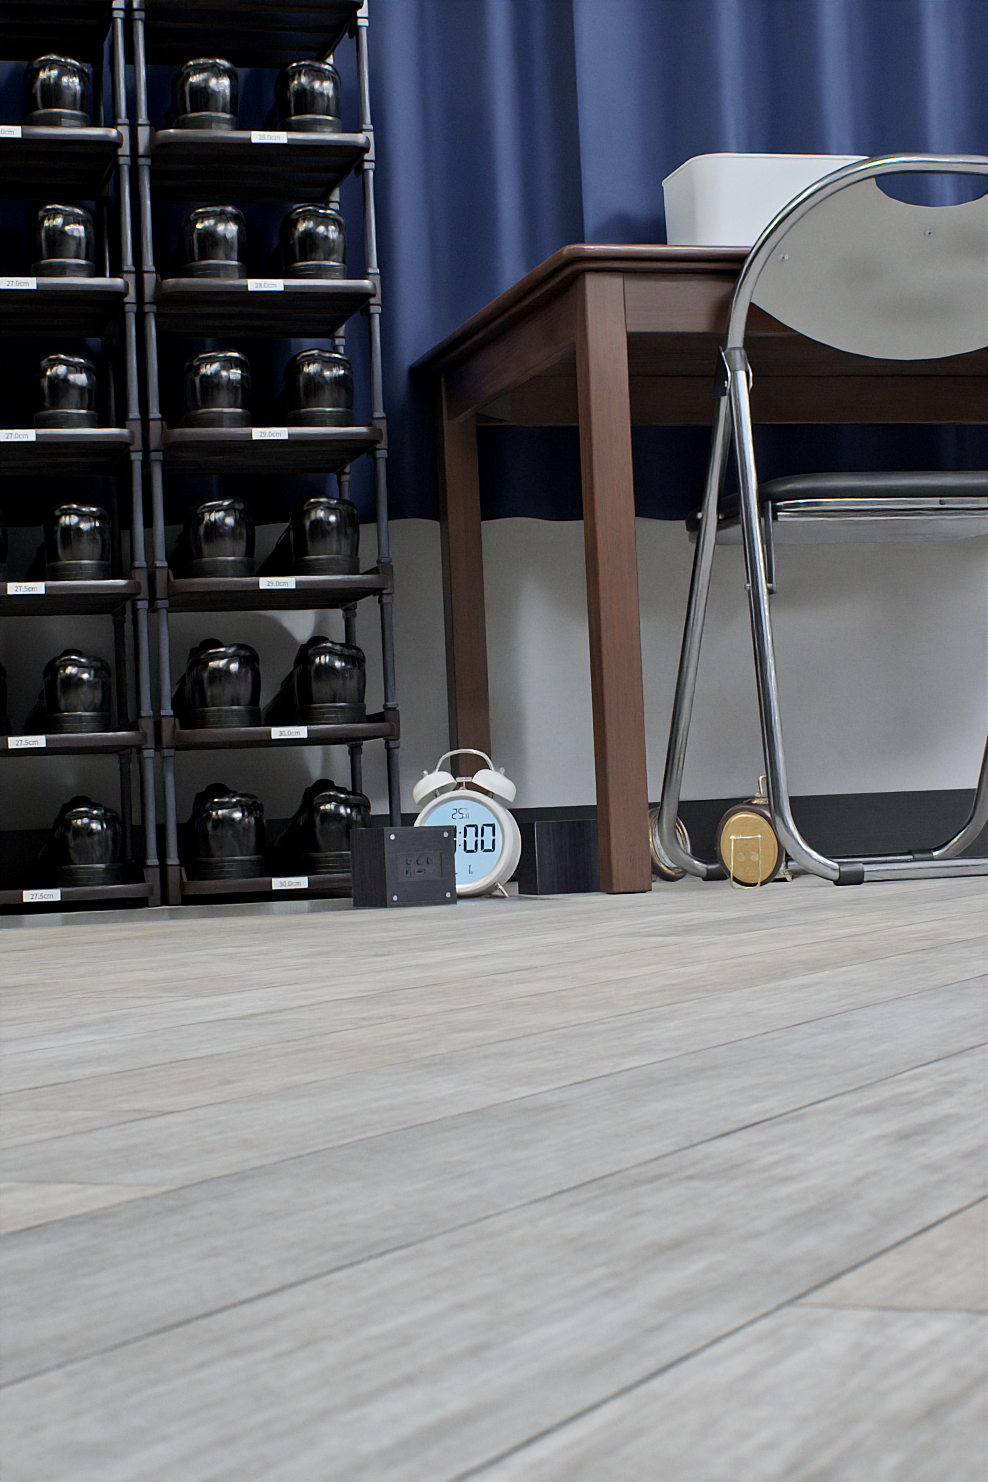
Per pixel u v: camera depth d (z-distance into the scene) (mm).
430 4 3763
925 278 3017
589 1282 527
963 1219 585
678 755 3234
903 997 1245
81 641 3631
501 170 3711
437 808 3002
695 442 3819
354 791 3330
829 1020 1133
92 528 3250
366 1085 943
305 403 3334
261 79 3651
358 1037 1155
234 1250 587
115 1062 1083
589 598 3007
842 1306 491
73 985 1653
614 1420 407
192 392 3306
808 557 3909
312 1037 1166
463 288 3743
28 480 3555
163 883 3460
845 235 2967
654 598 3845
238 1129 823
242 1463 390
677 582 3855
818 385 3795
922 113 3879
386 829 2821
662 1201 632
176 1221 635
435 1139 775
